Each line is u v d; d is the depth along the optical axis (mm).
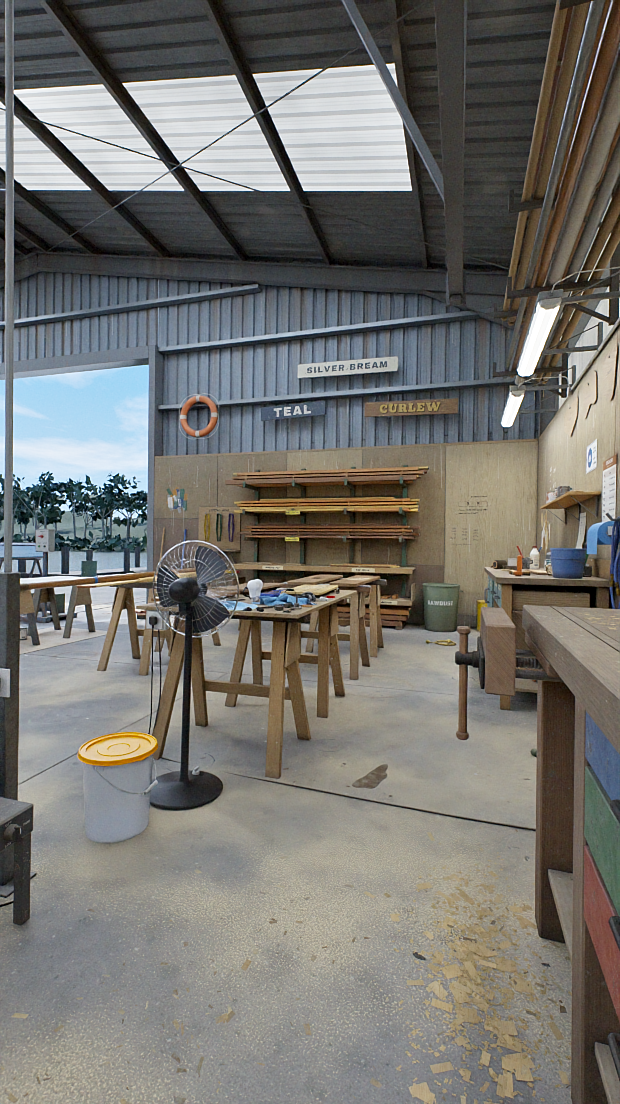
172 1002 1156
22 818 1370
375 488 6962
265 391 7716
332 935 1358
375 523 6964
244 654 3331
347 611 6629
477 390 6806
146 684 3745
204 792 2079
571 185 2527
